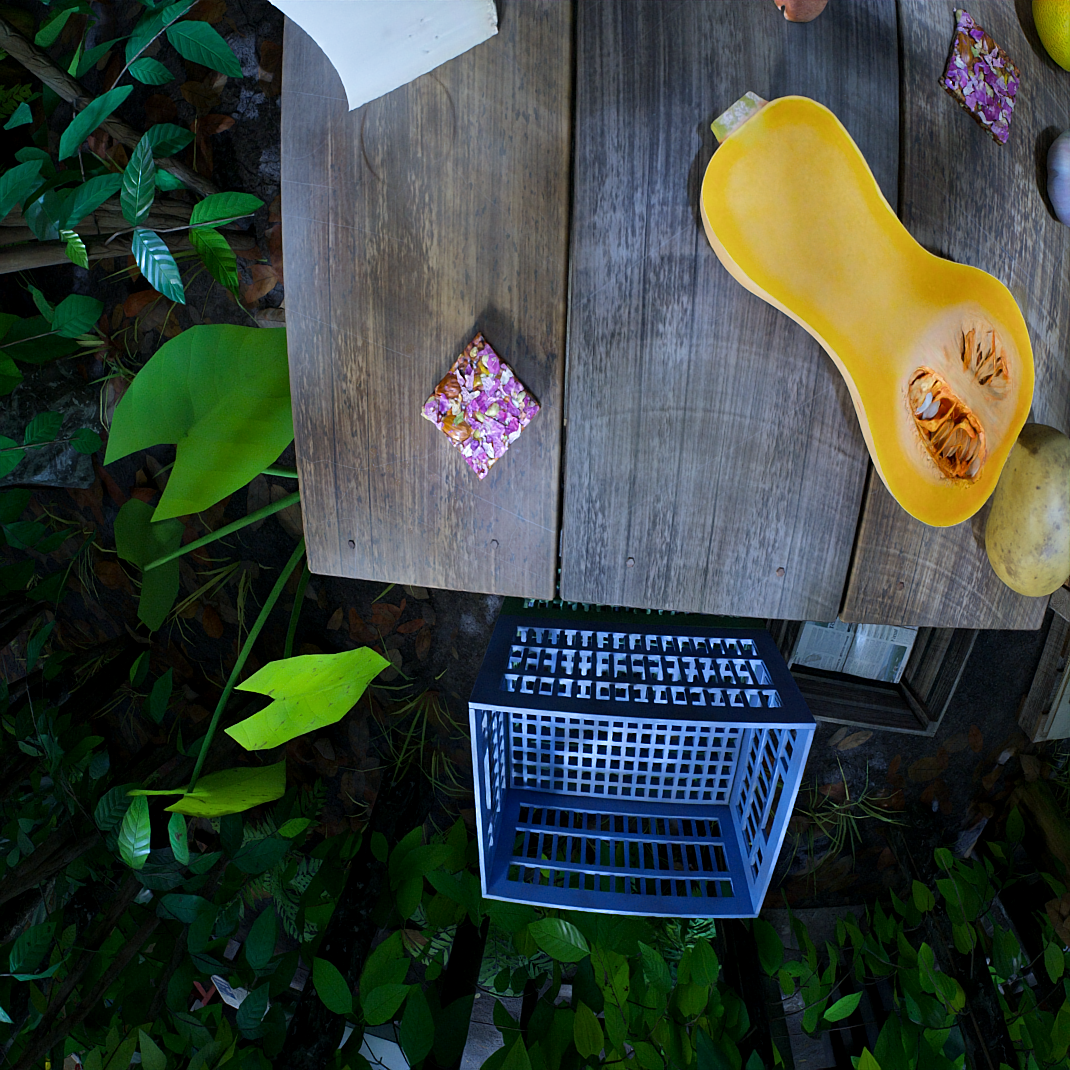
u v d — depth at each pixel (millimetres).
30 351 560
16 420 847
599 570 333
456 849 1253
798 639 940
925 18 198
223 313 978
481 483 327
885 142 229
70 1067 1542
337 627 1268
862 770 1272
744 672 764
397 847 1219
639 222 269
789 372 279
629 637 747
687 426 298
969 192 226
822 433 285
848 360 223
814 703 1018
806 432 287
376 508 344
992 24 185
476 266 289
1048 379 244
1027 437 226
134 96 779
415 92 263
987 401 214
